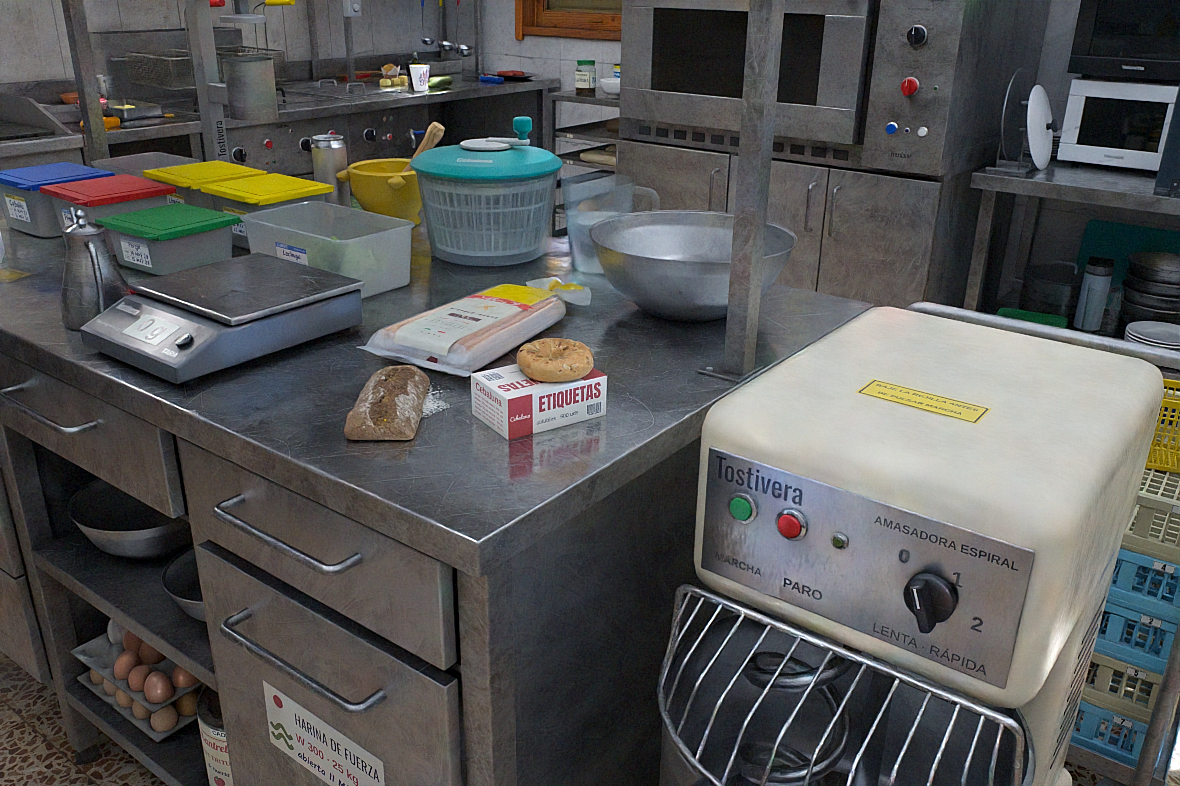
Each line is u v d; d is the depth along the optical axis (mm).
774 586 1058
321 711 1186
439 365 1296
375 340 1379
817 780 1292
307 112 3693
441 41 4806
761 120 1144
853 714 1332
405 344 1283
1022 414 1031
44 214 1836
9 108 3274
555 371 1105
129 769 1855
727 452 1043
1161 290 3168
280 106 3716
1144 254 3337
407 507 958
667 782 1099
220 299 1305
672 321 1470
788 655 1029
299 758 1258
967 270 3430
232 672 1300
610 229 1568
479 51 4982
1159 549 1548
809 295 1596
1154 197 2792
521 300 1409
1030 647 912
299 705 1214
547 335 1407
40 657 1779
